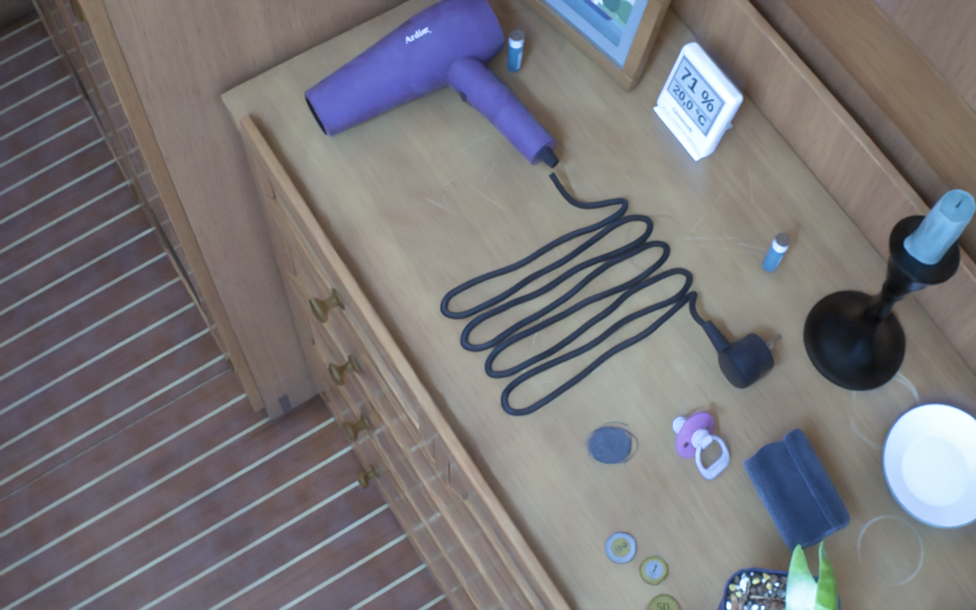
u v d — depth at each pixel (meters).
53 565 1.746
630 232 1.045
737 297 1.021
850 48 0.984
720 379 0.988
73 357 1.894
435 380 0.980
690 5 1.121
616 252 1.029
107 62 0.975
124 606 1.725
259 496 1.807
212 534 1.779
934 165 0.960
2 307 1.928
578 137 1.085
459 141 1.080
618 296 1.018
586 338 1.000
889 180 0.976
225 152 1.191
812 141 1.053
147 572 1.749
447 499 1.185
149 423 1.851
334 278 1.020
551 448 0.958
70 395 1.866
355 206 1.048
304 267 1.232
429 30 1.044
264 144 1.047
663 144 1.085
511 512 0.935
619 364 0.991
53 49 2.158
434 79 1.057
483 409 0.971
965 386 0.991
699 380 0.987
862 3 0.938
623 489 0.945
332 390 1.641
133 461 1.823
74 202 2.018
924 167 0.979
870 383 0.981
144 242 1.988
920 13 0.884
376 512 1.803
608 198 1.059
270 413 1.831
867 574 0.919
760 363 0.960
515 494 0.941
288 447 1.842
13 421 1.843
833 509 0.885
